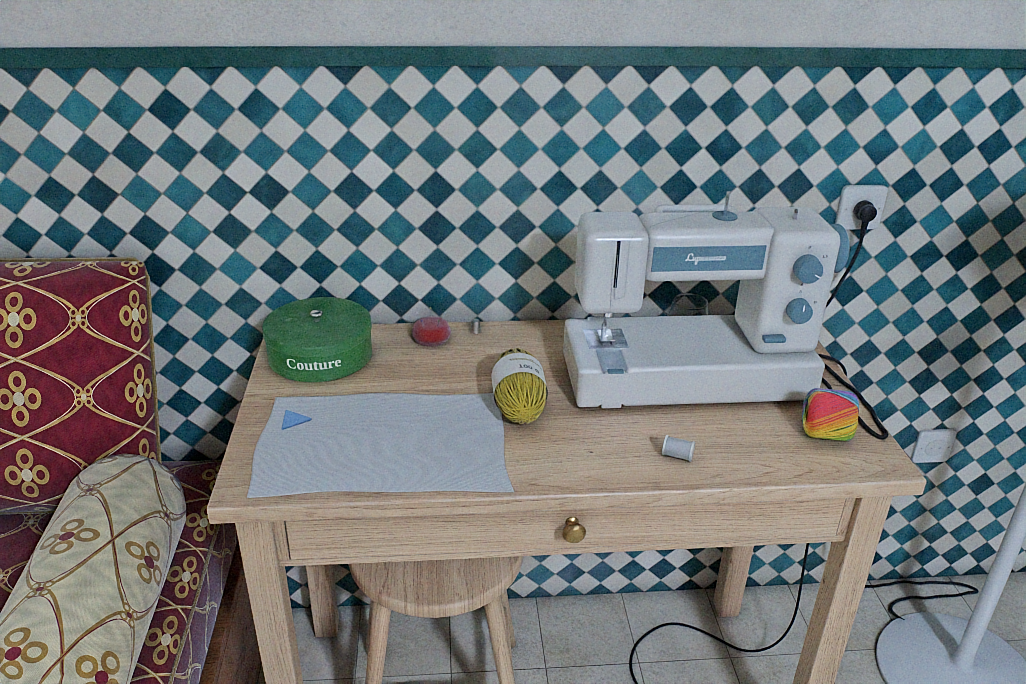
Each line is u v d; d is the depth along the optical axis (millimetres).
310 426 1309
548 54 1383
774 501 1270
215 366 1628
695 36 1392
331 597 1829
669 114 1454
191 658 1358
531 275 1585
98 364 1418
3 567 1406
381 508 1169
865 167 1529
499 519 1245
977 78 1463
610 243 1252
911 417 1822
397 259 1548
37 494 1441
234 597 1618
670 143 1479
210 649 1511
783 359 1353
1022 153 1539
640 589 2016
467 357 1493
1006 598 2016
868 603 1998
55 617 1099
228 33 1334
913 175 1544
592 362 1336
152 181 1441
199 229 1490
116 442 1445
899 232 1600
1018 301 1697
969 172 1550
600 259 1263
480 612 1958
